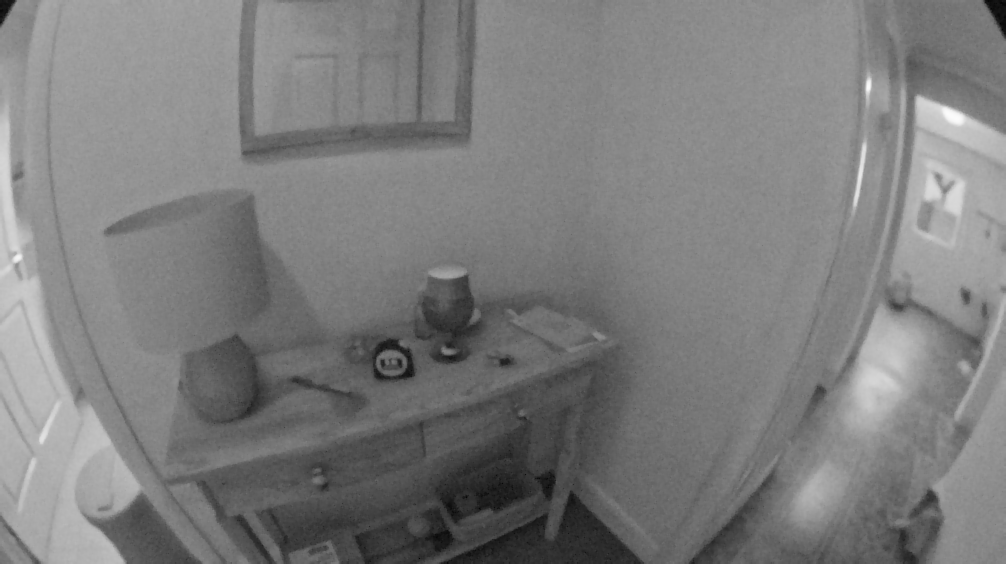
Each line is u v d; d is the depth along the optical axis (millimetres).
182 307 388
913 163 3001
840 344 1776
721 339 778
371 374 694
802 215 565
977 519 389
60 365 1270
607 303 1076
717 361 796
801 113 508
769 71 532
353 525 1066
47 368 999
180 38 411
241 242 451
